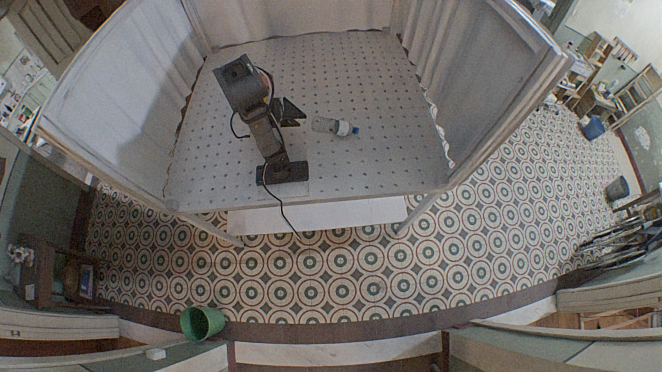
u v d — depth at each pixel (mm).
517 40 381
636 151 1678
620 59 1226
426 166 840
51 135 277
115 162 562
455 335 1154
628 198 1611
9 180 717
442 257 1512
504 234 1551
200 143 900
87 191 1747
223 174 842
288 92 985
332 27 1143
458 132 782
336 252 1545
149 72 694
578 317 1228
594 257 1408
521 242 1520
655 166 1319
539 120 1986
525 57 381
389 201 1424
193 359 864
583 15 1024
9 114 1532
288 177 802
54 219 1265
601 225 1517
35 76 1861
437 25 739
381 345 1316
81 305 1036
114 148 553
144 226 1617
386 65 1049
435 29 767
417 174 828
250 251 1551
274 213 1408
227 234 1304
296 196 793
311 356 1297
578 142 1899
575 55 1389
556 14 1212
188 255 1536
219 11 942
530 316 1302
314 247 1559
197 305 1405
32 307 612
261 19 1051
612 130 1989
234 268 1507
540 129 1938
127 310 1350
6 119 1389
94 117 446
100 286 1403
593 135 1801
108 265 1480
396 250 1541
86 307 1081
